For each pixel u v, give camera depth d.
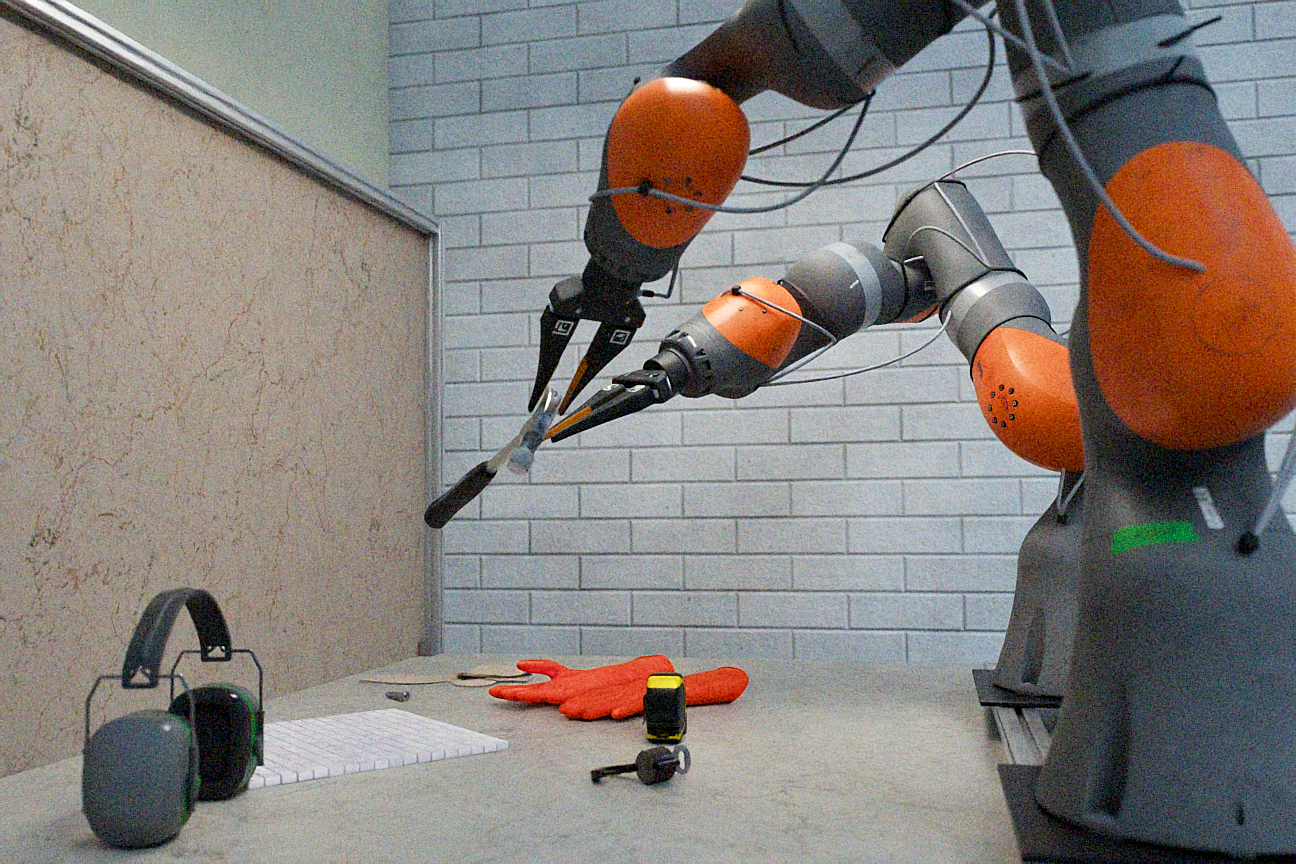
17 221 1.287
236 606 1.676
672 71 1.137
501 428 2.542
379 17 2.614
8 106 1.278
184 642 1.557
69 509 1.354
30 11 1.298
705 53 1.120
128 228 1.466
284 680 1.796
